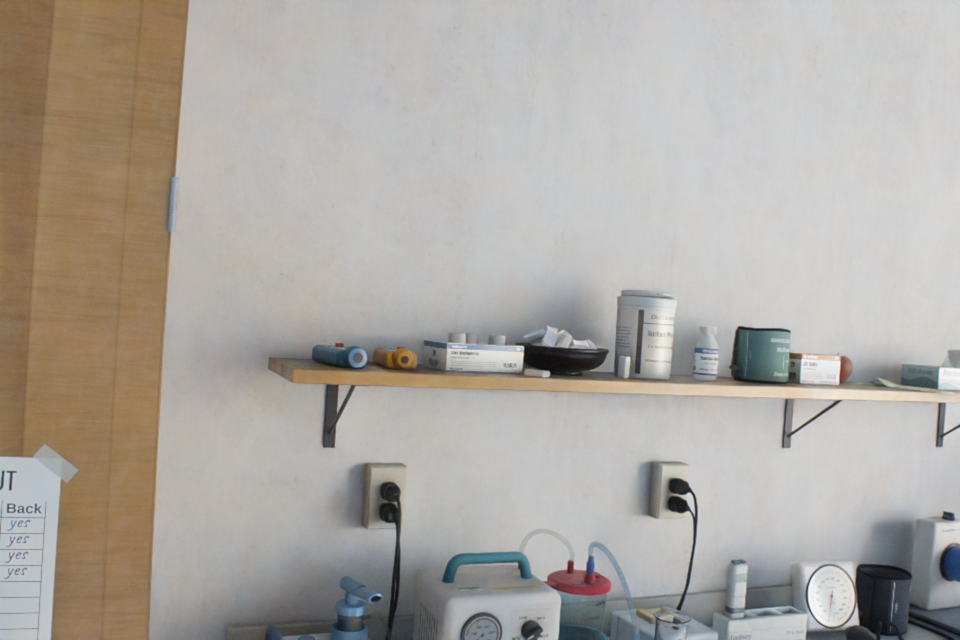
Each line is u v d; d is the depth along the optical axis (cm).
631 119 181.7
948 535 204.4
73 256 90.4
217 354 151.2
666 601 185.8
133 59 92.0
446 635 138.5
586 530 180.6
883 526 213.4
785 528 201.2
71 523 91.1
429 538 167.3
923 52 214.1
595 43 177.9
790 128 198.1
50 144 89.2
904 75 211.7
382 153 161.5
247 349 153.2
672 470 183.5
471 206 168.6
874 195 208.8
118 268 92.2
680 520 189.6
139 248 92.9
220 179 150.5
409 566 165.9
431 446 166.9
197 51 148.2
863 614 191.9
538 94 173.3
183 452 149.5
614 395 182.1
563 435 177.8
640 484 185.3
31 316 89.0
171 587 149.3
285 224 155.0
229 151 150.9
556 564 178.1
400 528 151.6
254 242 153.0
